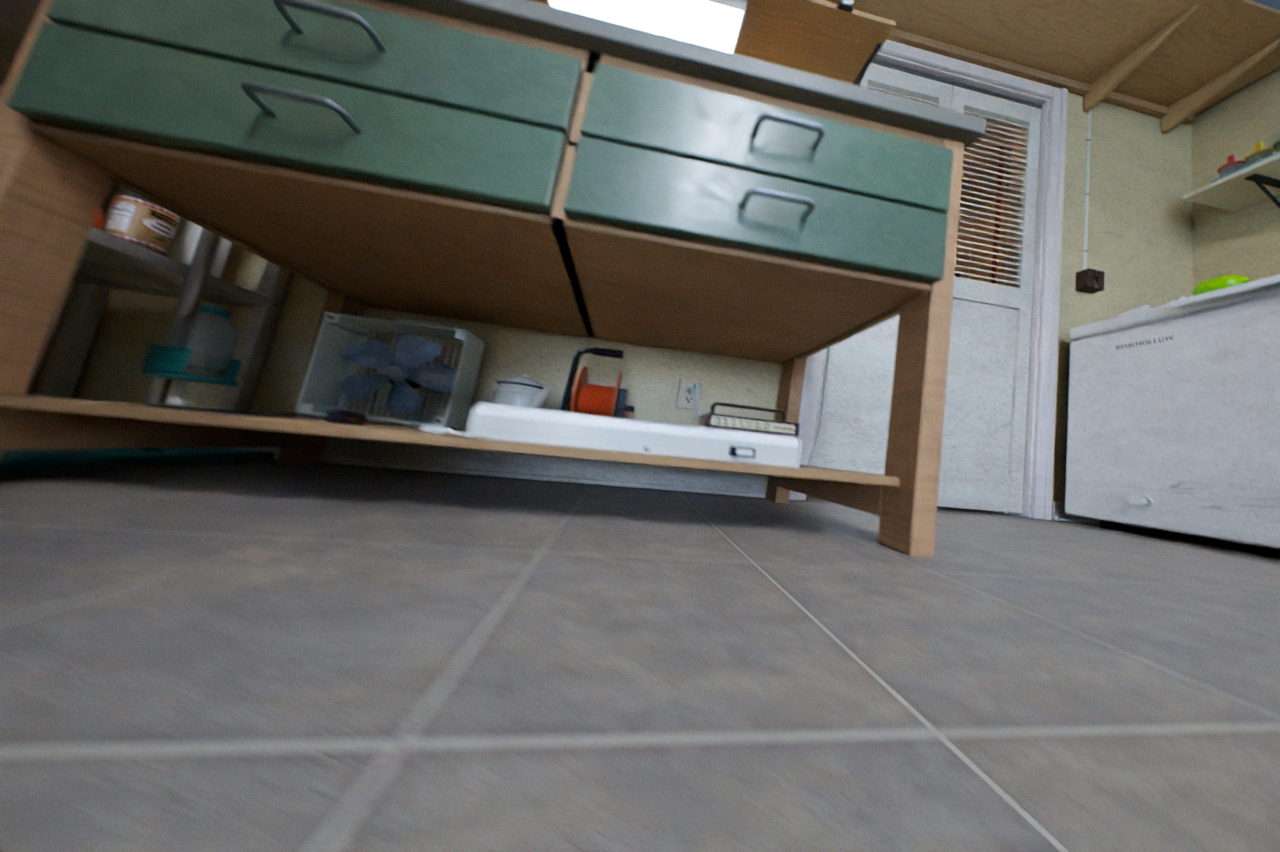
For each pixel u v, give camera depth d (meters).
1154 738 0.170
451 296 0.745
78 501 0.371
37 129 0.378
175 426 0.543
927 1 1.134
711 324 0.762
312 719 0.136
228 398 0.795
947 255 0.536
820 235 0.486
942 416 0.508
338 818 0.103
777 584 0.326
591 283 0.617
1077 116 1.325
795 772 0.133
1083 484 1.059
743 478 0.988
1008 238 1.272
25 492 0.384
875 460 1.095
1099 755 0.156
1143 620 0.325
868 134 0.514
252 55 0.398
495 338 0.936
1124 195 1.323
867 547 0.508
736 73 0.493
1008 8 1.132
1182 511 0.867
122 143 0.389
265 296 0.825
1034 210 1.272
